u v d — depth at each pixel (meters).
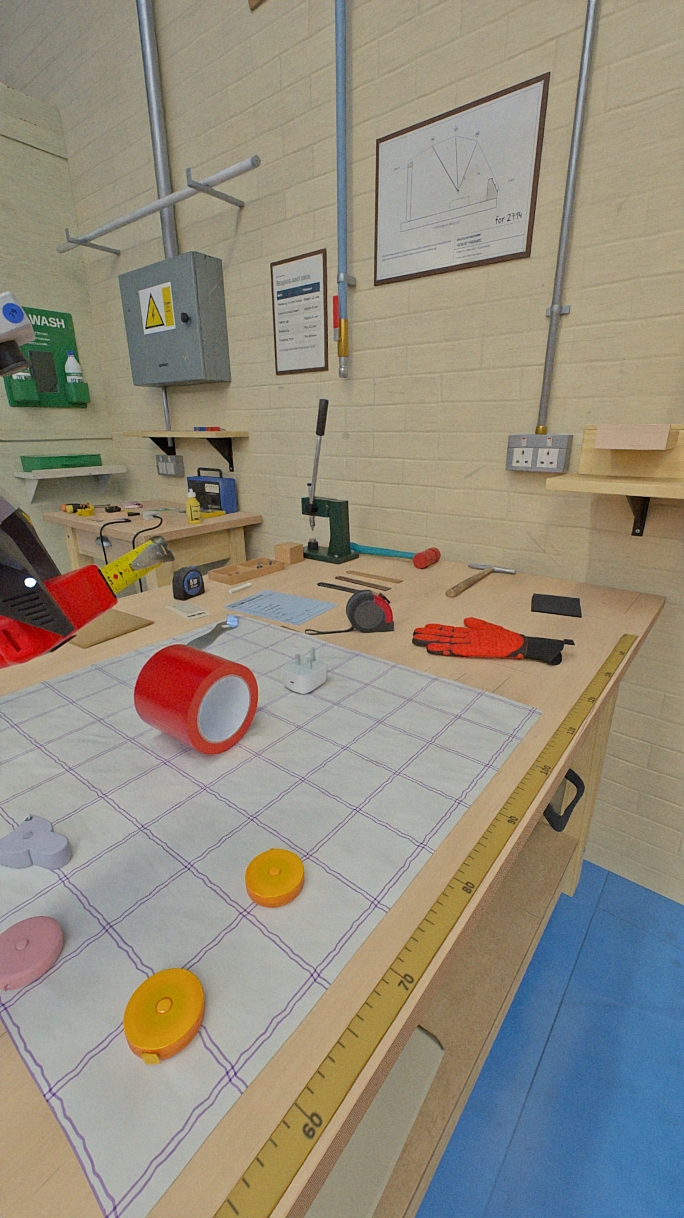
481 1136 0.938
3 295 0.242
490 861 0.458
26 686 0.777
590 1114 0.967
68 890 0.432
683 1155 0.912
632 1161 0.905
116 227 1.832
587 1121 0.957
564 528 1.302
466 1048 0.895
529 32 1.066
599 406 1.178
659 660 1.251
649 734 1.315
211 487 1.973
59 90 2.019
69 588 0.293
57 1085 0.304
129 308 1.932
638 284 1.071
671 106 0.966
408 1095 0.829
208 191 1.526
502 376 1.291
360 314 1.486
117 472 2.352
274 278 1.629
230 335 1.823
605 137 1.038
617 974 1.213
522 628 0.985
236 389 1.880
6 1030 0.332
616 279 1.092
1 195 1.967
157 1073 0.309
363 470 1.633
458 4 1.128
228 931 0.396
